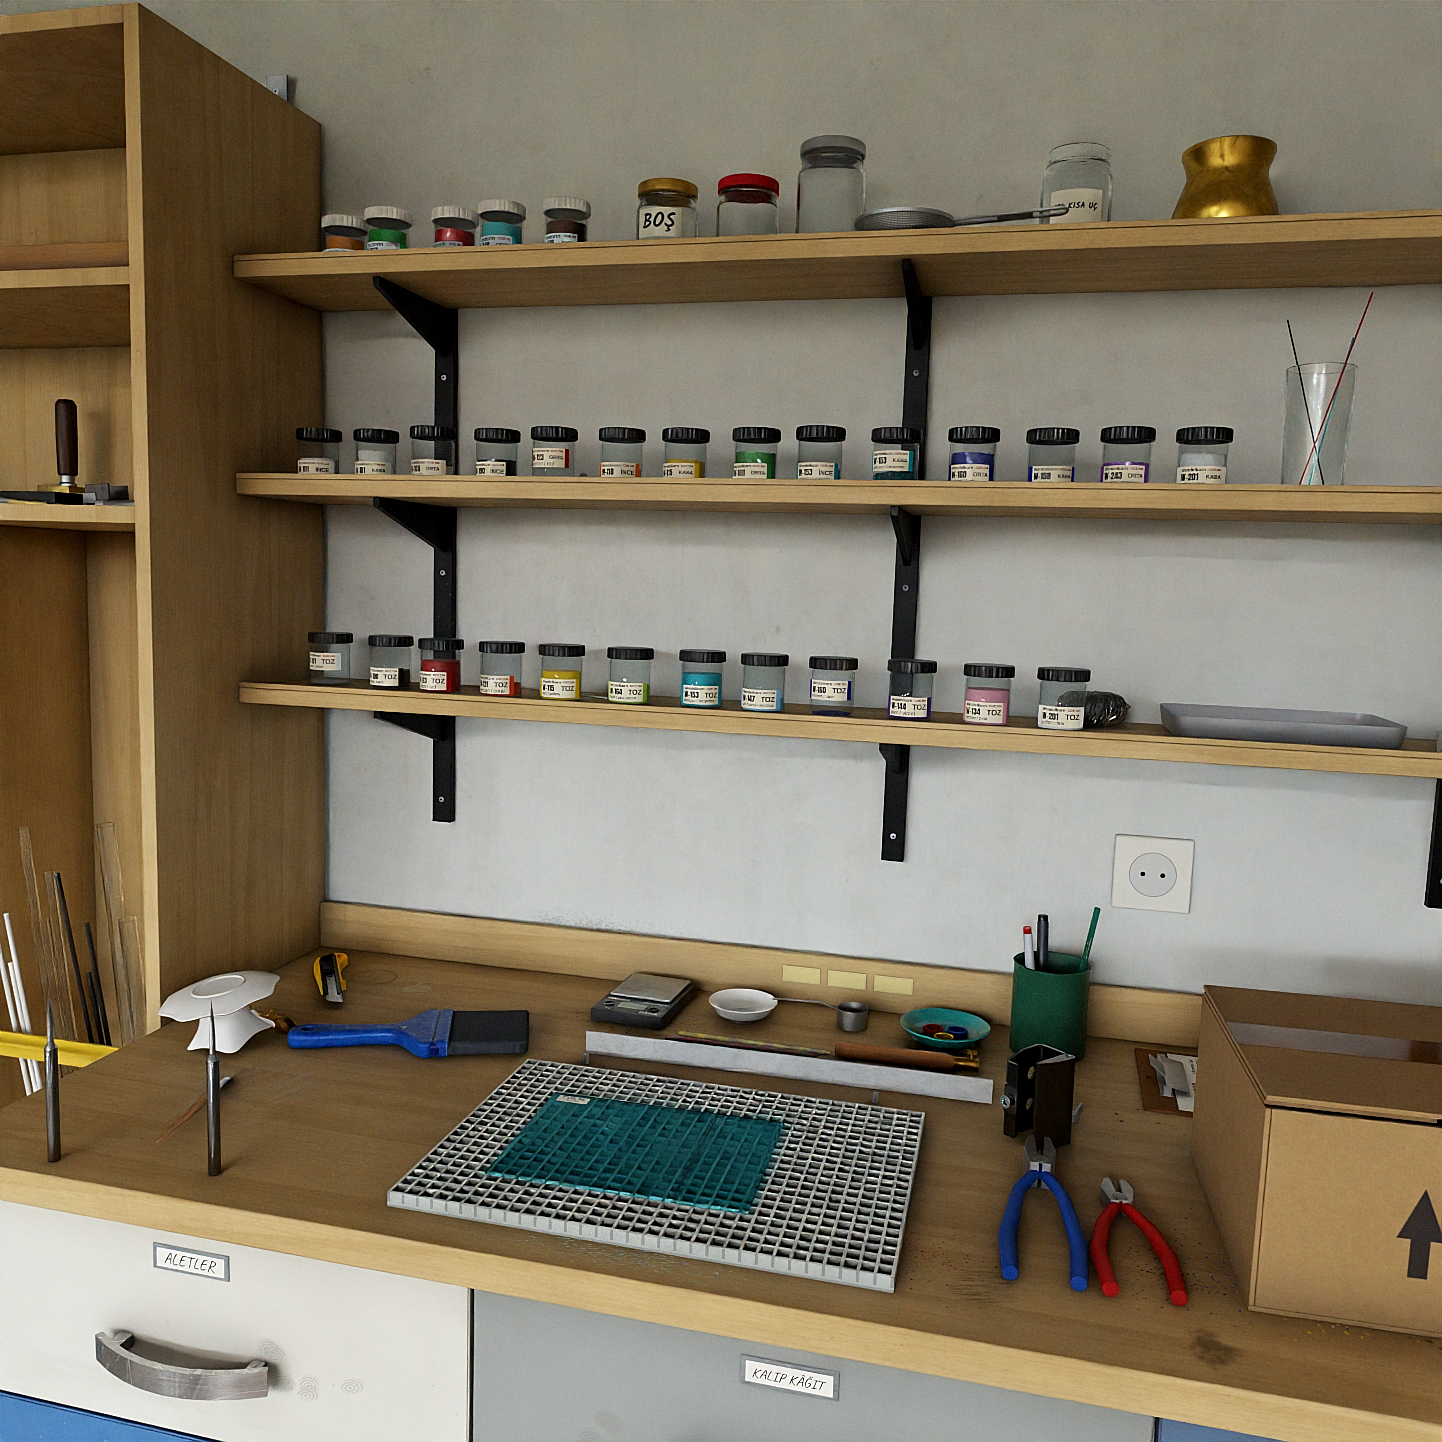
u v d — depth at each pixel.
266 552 1.434
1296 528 1.279
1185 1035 1.335
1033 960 1.281
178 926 1.320
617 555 1.466
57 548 1.576
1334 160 1.234
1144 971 1.364
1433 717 1.265
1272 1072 0.869
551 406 1.467
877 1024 1.378
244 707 1.410
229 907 1.405
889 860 1.409
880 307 1.360
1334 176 1.236
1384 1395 0.762
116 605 1.621
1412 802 1.279
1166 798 1.339
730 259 1.207
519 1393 0.921
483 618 1.518
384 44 1.472
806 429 1.238
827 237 1.182
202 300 1.298
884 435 1.232
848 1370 0.853
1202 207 1.141
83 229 1.574
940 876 1.410
